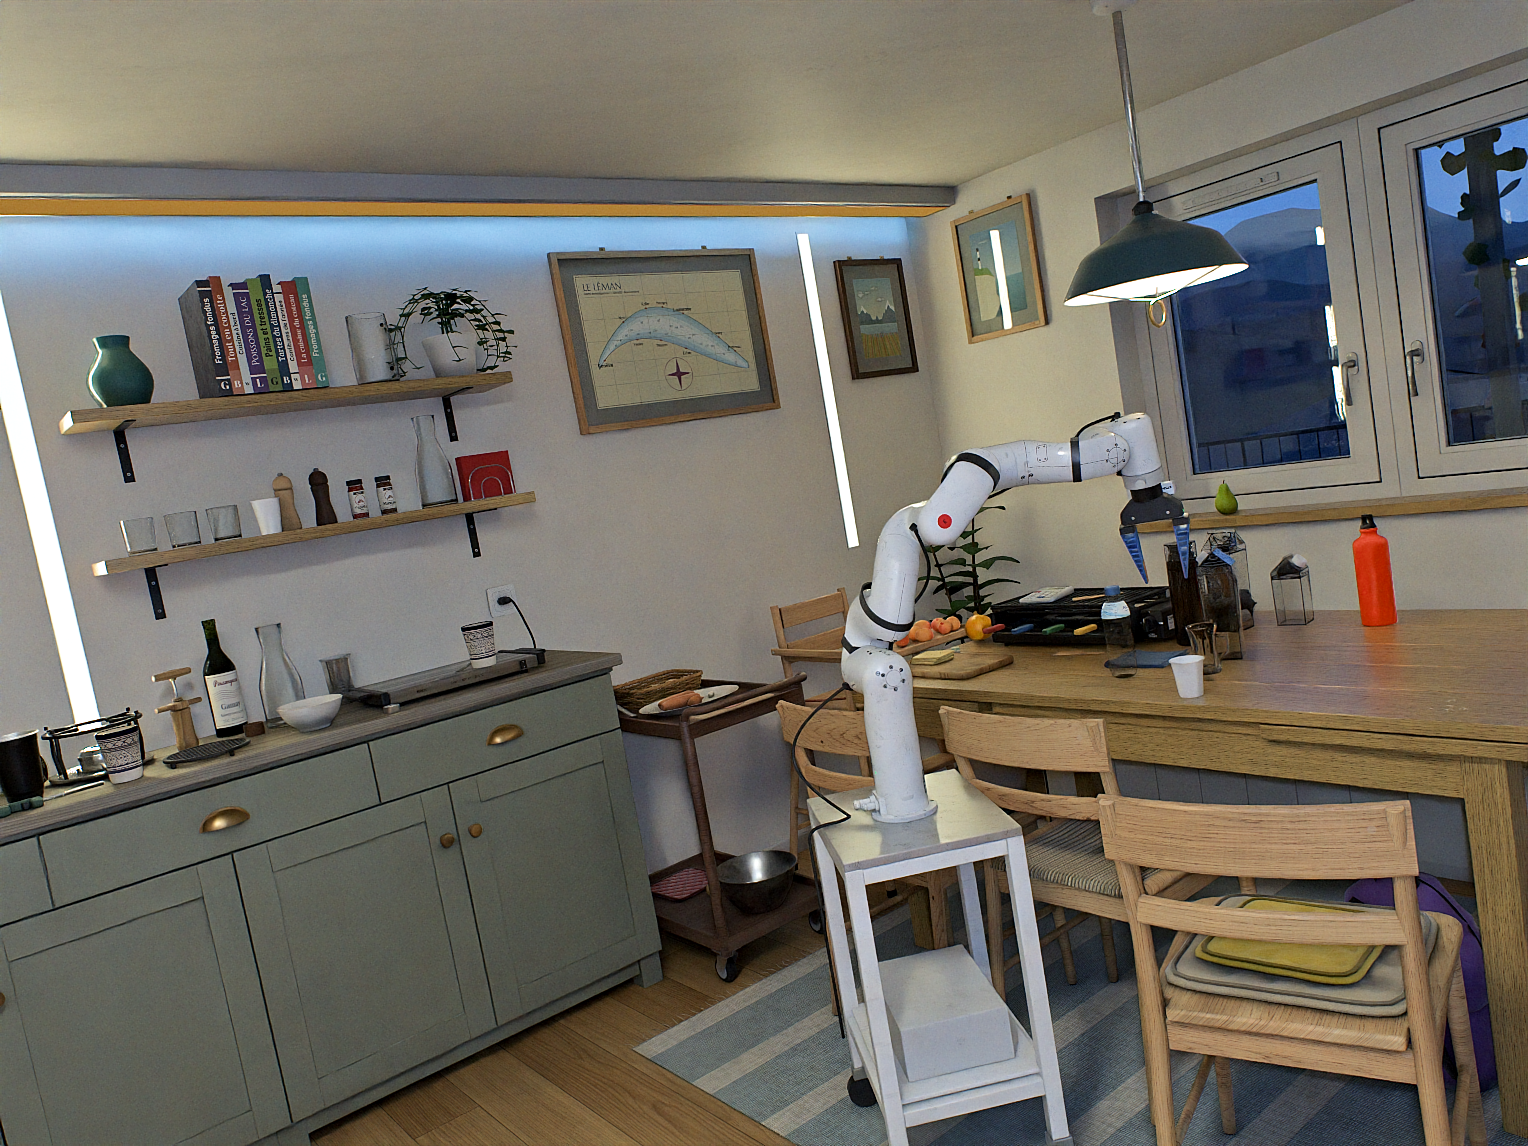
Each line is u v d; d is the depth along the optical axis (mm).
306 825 2569
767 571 3964
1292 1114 2114
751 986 3019
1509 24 2800
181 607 2824
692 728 2954
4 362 2608
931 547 4206
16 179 2416
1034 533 4242
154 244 2810
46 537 2649
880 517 4305
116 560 2564
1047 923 3091
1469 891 2868
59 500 2671
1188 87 3409
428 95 2433
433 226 3254
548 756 2944
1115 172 3700
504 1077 2770
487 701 2820
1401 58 2997
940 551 4501
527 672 2990
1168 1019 1708
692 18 2267
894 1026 2086
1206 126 3437
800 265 4097
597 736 3034
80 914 2295
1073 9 2585
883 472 4322
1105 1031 2505
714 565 3825
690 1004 2986
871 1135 2273
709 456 3825
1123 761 3648
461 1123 2592
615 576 3588
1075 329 3932
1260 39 3055
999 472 2039
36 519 2638
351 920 2632
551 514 3457
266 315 2758
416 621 3189
